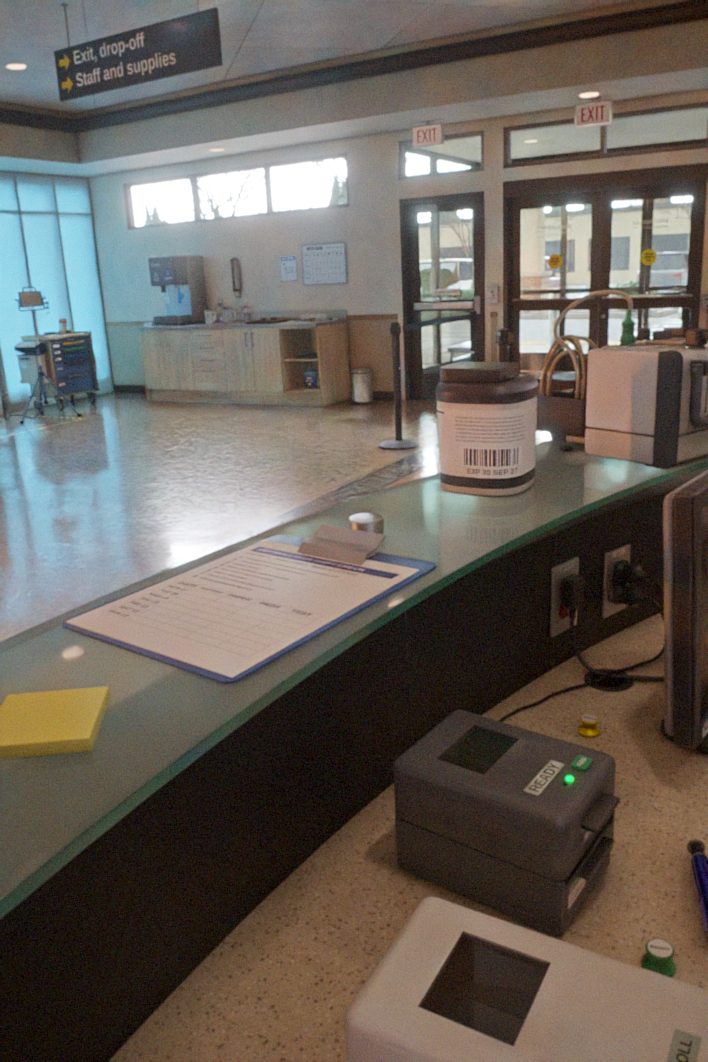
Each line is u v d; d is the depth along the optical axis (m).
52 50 6.859
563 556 1.264
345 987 0.734
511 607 1.188
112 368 11.404
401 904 0.830
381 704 0.984
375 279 9.077
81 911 0.628
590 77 6.649
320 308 9.520
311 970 0.754
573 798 0.764
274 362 9.289
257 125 8.268
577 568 1.289
